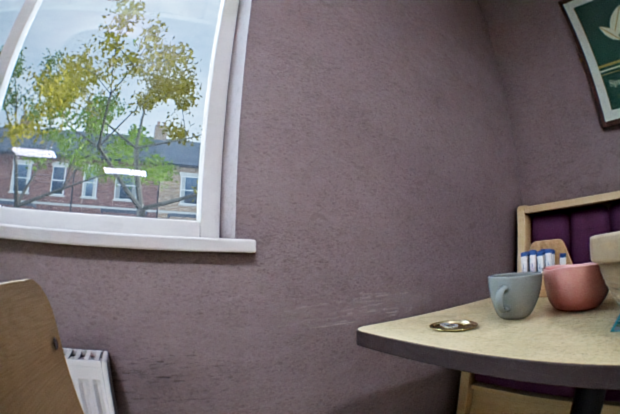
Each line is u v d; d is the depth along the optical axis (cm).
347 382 87.6
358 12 109.0
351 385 88.1
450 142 122.9
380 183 101.8
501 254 133.3
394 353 46.1
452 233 116.4
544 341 33.6
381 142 104.3
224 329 73.7
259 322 78.1
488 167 135.5
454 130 125.6
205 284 73.1
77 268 59.1
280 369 78.8
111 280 62.7
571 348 28.2
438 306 108.8
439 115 121.9
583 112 116.9
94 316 59.4
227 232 83.9
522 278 47.2
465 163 126.3
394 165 105.7
